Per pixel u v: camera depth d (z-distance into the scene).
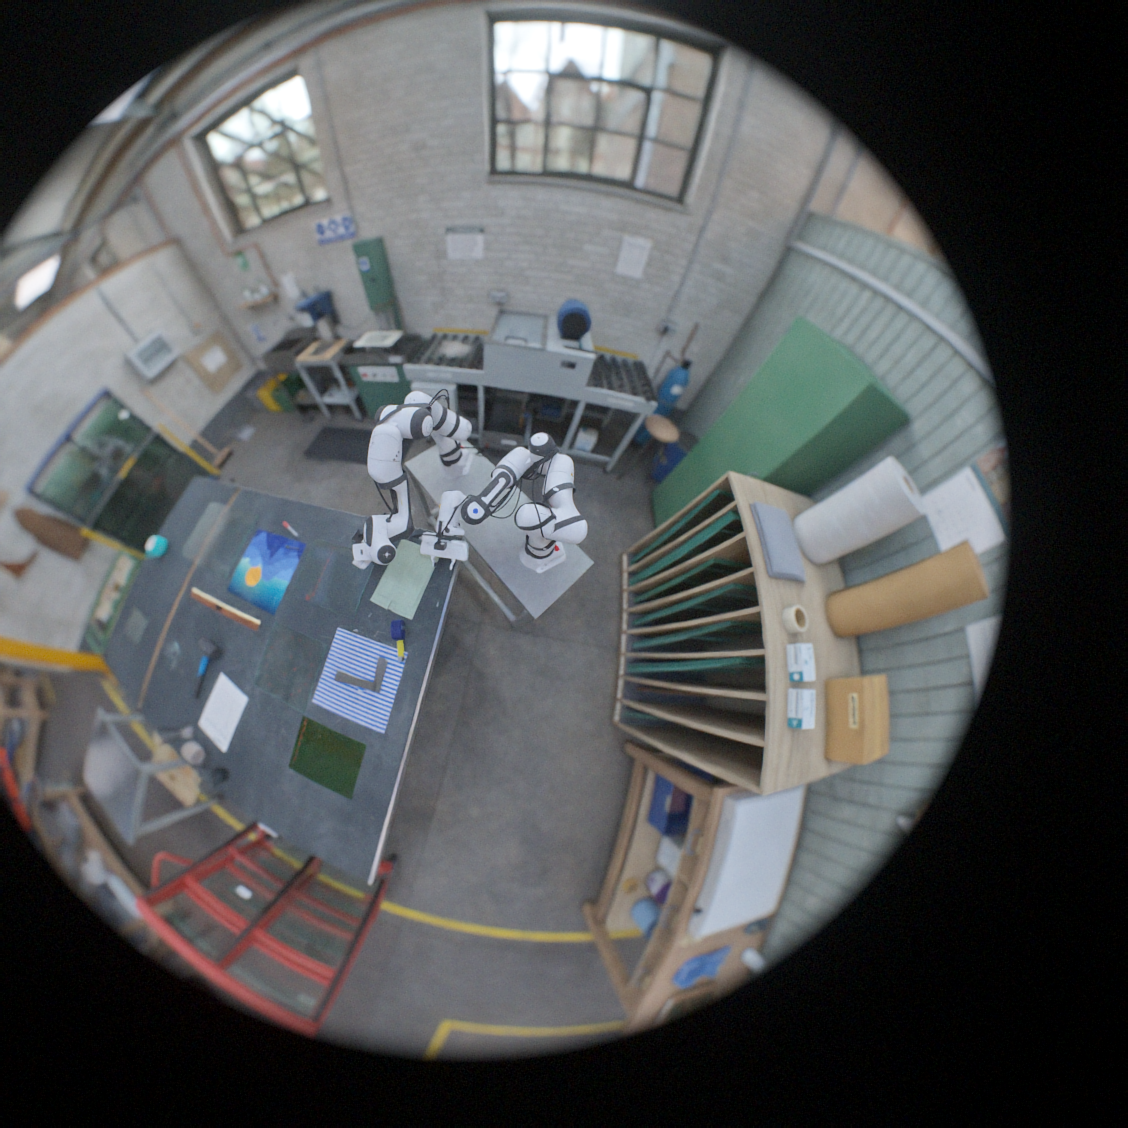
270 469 2.545
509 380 1.753
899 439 0.356
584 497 2.216
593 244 1.289
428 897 0.814
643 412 1.655
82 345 0.872
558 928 0.634
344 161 0.959
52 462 0.876
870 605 0.381
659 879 0.613
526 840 1.023
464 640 1.691
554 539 0.846
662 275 1.298
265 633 0.947
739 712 0.901
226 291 1.898
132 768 0.546
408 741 0.753
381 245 1.466
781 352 0.761
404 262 1.672
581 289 1.602
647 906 0.527
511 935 0.632
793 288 0.774
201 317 1.933
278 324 2.312
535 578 1.106
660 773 0.886
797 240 0.600
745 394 1.051
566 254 1.405
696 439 1.899
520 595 1.073
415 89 0.549
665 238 1.078
